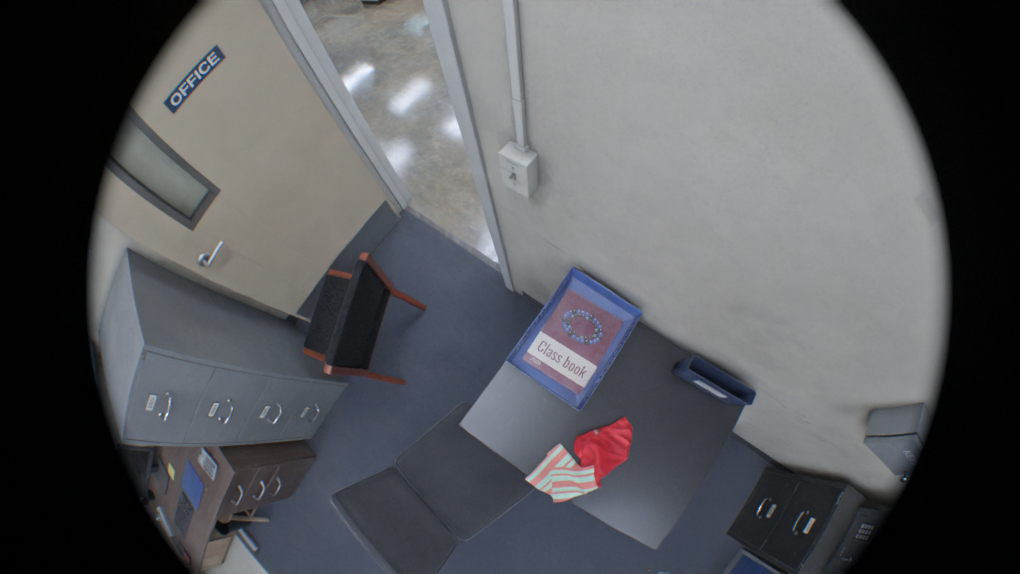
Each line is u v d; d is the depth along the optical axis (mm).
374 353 1836
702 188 459
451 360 1801
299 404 1427
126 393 486
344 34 3130
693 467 901
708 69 291
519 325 1840
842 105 197
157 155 661
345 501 809
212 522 864
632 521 864
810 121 245
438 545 963
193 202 931
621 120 453
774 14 178
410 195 2157
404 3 3266
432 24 458
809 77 206
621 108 432
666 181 502
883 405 437
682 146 419
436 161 2235
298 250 1462
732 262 545
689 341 959
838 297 394
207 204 881
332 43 3083
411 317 1891
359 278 1096
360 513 812
